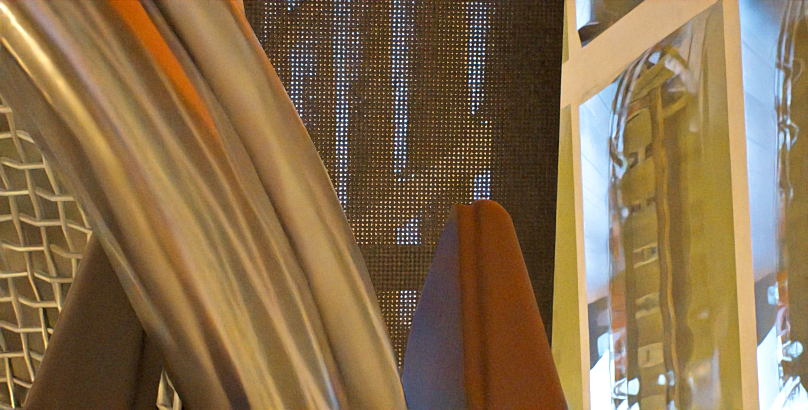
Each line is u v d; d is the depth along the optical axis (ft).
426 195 2.567
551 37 2.568
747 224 2.604
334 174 2.547
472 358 0.362
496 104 2.566
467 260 0.378
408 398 0.404
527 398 0.356
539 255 2.600
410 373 0.406
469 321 0.368
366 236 2.561
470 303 0.371
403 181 2.561
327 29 2.524
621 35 3.081
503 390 0.356
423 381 0.393
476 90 2.560
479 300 0.372
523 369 0.361
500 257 0.378
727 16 2.671
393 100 2.546
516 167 2.581
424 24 2.540
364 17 2.529
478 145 2.569
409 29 2.538
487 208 0.386
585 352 3.246
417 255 2.574
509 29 2.556
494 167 2.576
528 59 2.566
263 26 2.513
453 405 0.364
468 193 2.575
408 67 2.544
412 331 0.411
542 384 0.359
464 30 2.548
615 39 3.108
